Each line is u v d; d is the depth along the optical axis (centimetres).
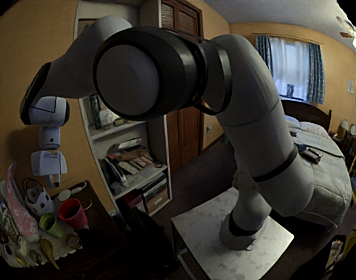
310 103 159.2
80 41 13.2
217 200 57.1
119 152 103.6
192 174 181.7
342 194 35.3
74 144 56.8
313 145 104.1
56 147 34.7
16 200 18.6
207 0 130.7
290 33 134.0
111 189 90.0
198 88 12.6
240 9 139.8
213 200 57.4
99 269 30.0
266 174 18.1
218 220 46.9
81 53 14.0
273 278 39.0
